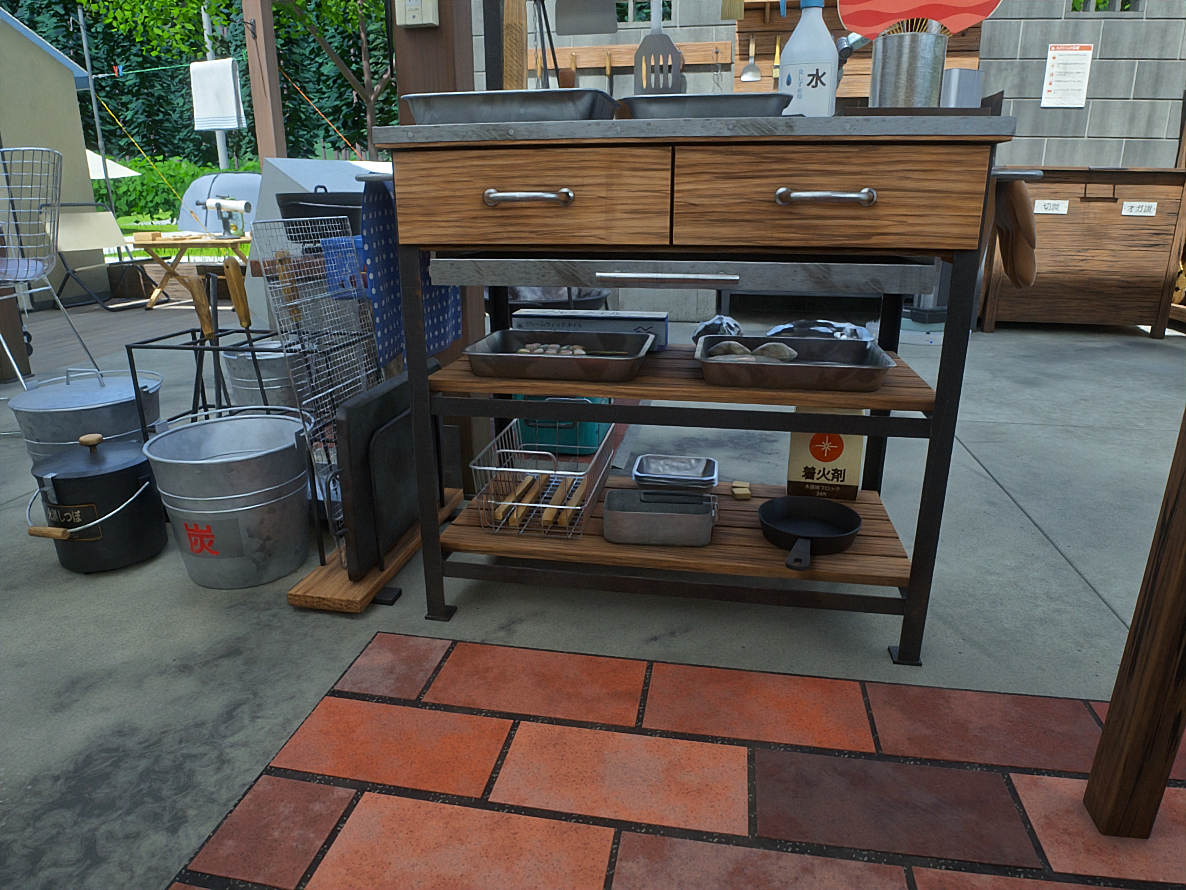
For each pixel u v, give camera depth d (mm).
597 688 996
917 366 2933
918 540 989
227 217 4422
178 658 1062
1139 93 3738
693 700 971
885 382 1053
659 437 2061
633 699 973
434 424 1456
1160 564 676
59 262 4729
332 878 709
